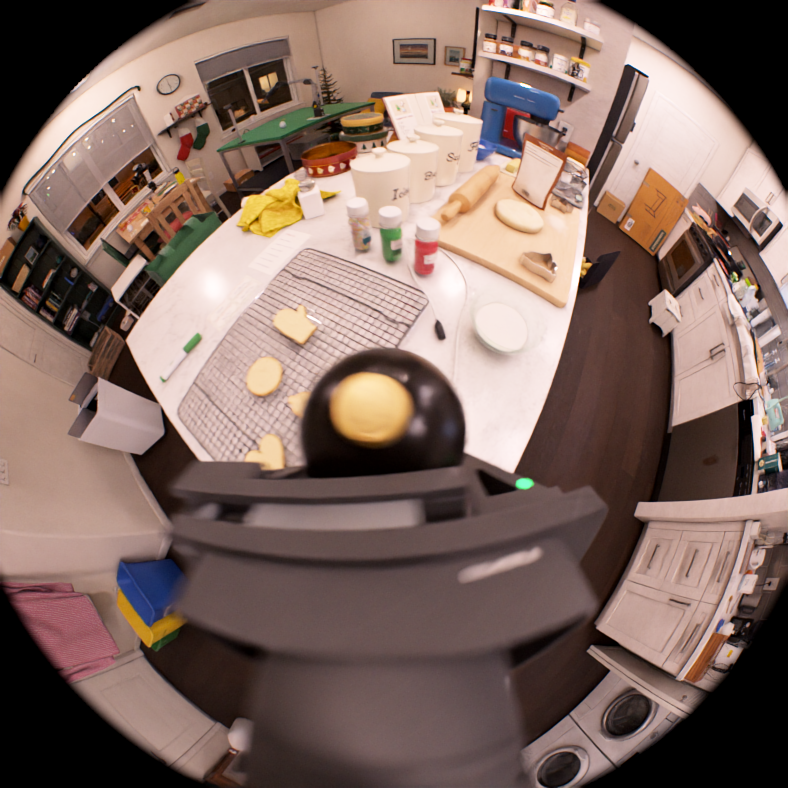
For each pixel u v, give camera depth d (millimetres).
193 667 677
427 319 420
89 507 551
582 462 1176
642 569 732
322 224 518
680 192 912
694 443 796
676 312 1193
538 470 1183
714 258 679
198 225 582
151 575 741
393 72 1559
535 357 394
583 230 520
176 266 586
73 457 628
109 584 501
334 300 439
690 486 700
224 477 62
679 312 1195
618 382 1314
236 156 2037
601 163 682
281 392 388
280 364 403
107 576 501
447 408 87
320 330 420
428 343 406
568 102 452
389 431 65
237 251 511
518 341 371
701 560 360
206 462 69
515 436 355
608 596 865
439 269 456
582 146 643
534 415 364
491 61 429
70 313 1057
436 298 434
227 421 375
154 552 919
